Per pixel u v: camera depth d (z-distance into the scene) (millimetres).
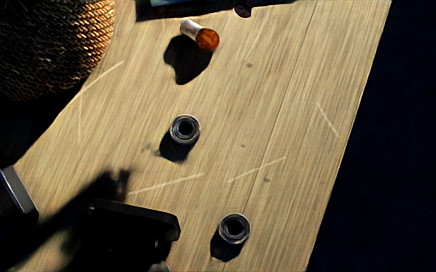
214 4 1024
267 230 940
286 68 997
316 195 951
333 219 1699
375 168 1730
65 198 953
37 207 951
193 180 958
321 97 986
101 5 929
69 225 944
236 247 934
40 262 932
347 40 1007
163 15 1020
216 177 959
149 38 1011
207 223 943
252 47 1006
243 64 999
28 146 973
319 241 1686
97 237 940
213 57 1003
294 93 988
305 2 1023
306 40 1008
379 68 1796
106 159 967
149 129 977
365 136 1751
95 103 987
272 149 968
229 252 933
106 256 868
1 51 860
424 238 1685
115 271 877
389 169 1729
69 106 987
